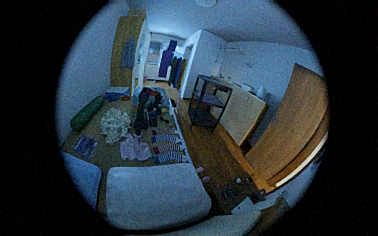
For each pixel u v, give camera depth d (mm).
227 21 1204
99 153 424
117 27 831
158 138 835
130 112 1032
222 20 1234
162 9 1082
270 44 1130
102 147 482
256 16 639
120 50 1176
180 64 1581
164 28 2357
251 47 1659
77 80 430
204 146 1598
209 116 2237
